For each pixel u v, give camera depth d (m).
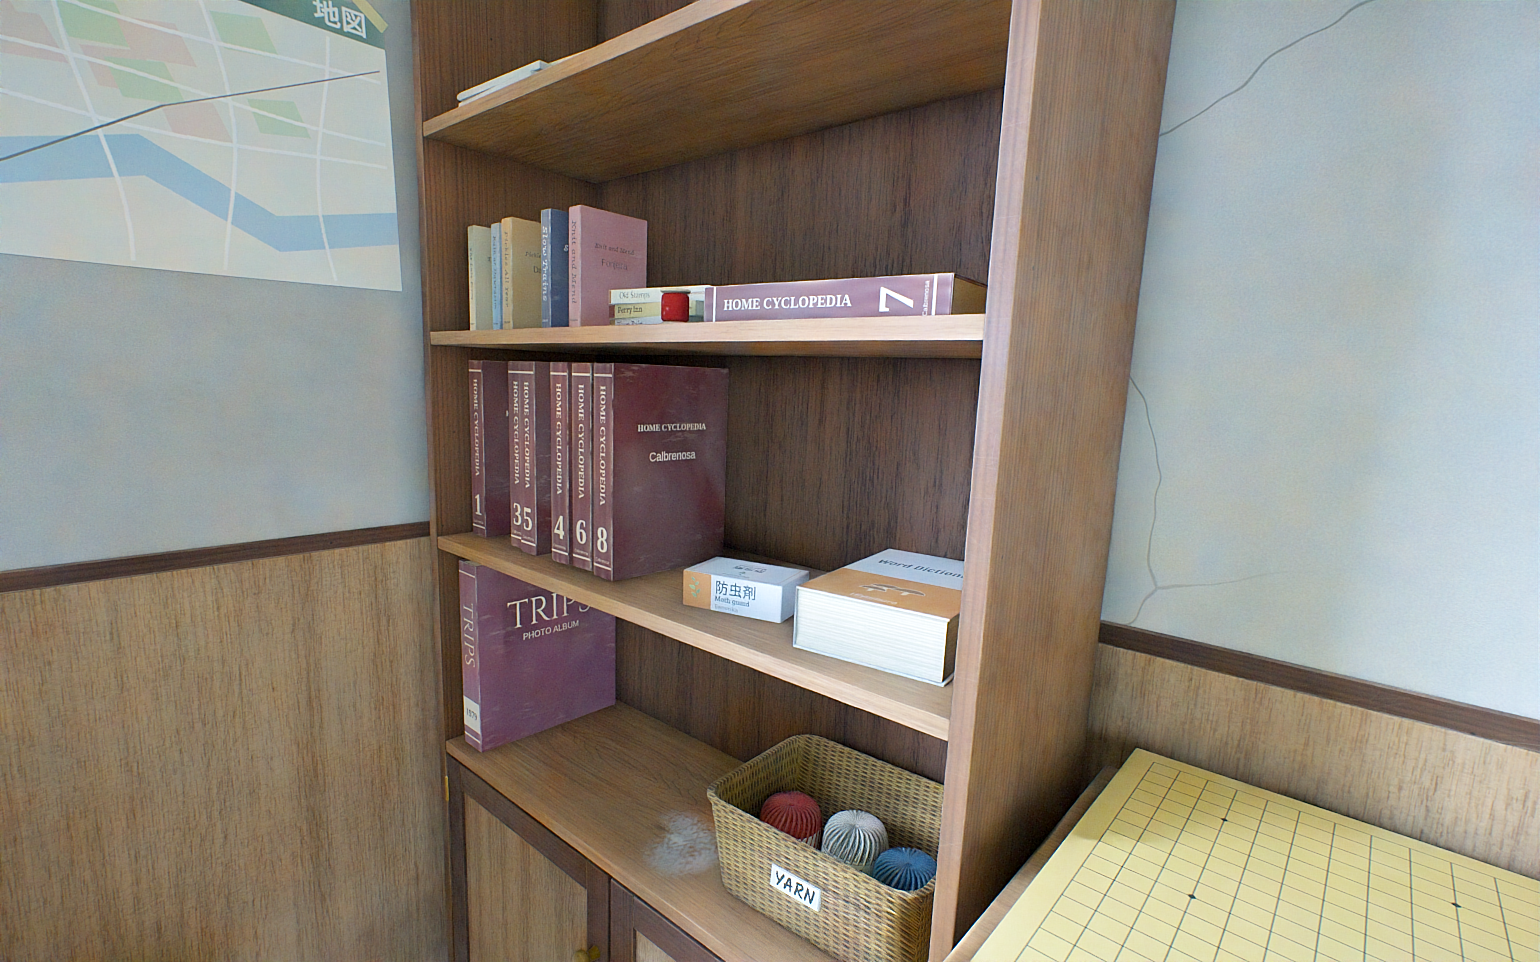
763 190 0.987
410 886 1.190
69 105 0.780
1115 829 0.593
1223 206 0.661
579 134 0.966
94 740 0.864
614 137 0.973
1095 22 0.528
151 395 0.859
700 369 0.949
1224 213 0.661
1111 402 0.685
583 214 0.880
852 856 0.806
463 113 0.924
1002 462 0.512
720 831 0.814
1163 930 0.483
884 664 0.648
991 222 0.787
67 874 0.865
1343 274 0.612
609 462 0.870
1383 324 0.599
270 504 0.966
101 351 0.822
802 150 0.938
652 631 1.239
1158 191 0.693
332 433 1.011
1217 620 0.698
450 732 1.154
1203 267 0.676
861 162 0.884
